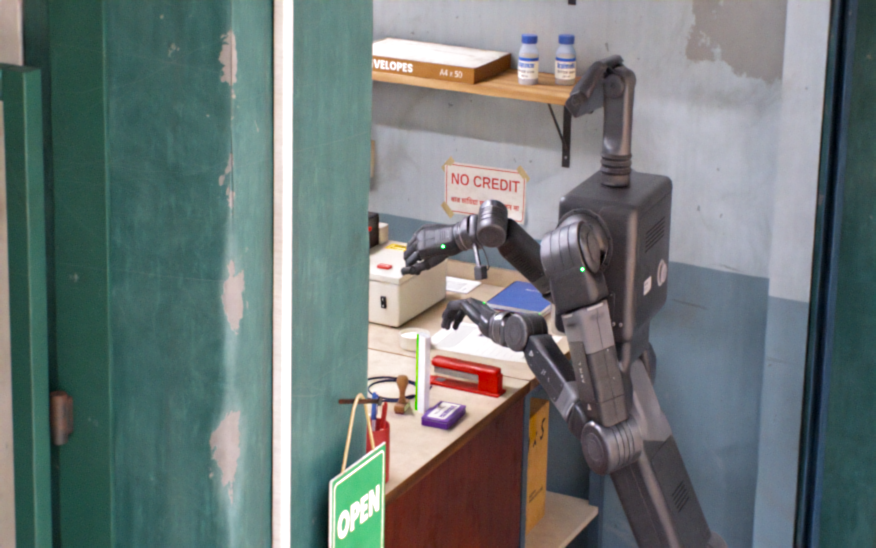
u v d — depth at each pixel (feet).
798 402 15.234
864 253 14.777
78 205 5.702
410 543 12.909
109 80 5.601
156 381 5.734
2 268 5.913
